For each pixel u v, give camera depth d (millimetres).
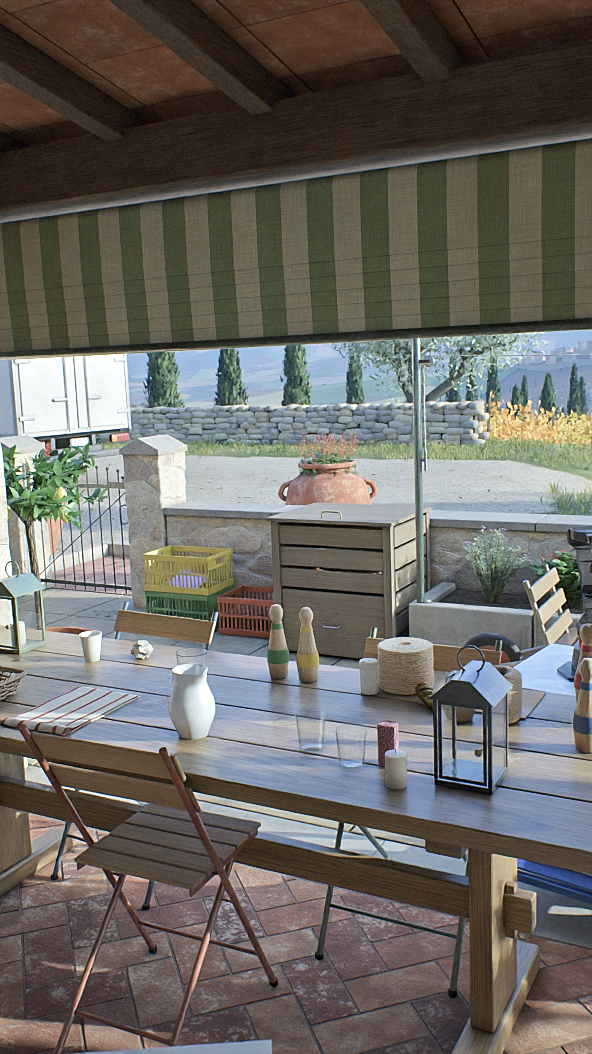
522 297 2688
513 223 2656
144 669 3009
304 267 2976
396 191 2797
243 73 2697
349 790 2091
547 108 2496
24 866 3228
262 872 3232
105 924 2507
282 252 2999
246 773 2200
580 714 2229
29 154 3307
